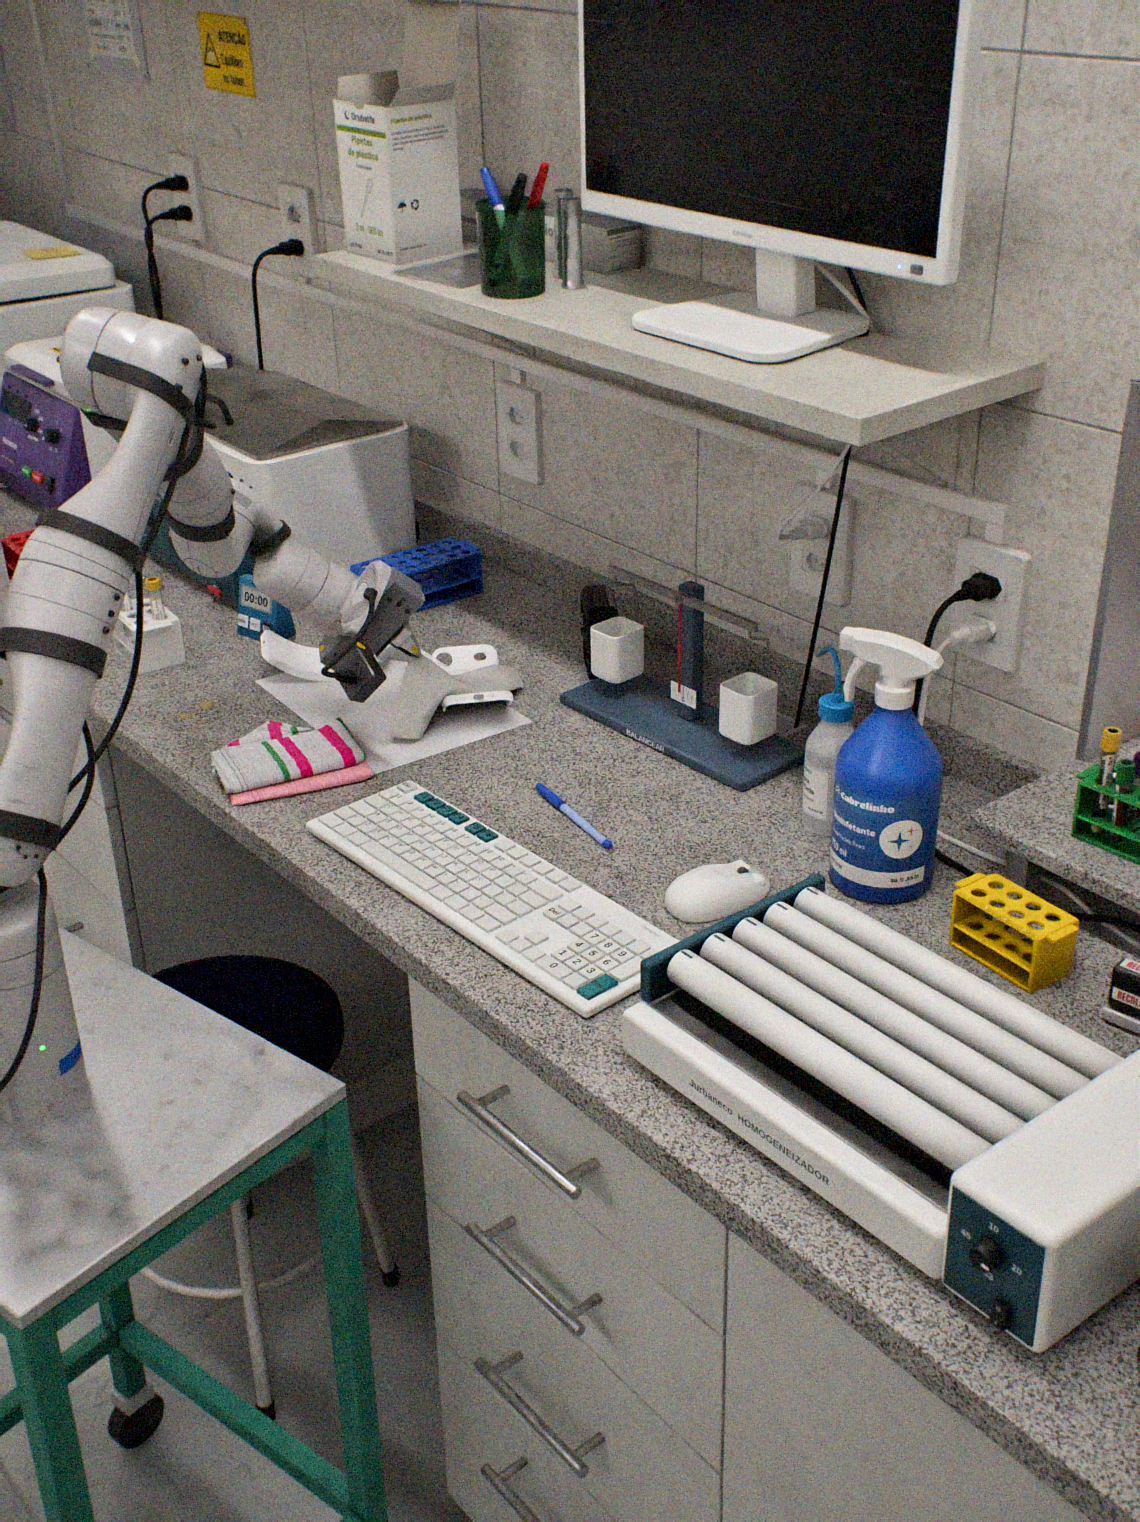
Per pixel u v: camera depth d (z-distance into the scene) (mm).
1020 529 1689
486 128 2145
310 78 2417
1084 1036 1446
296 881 1730
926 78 1455
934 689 1846
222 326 2856
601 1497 1692
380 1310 2397
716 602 2084
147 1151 1537
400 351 2458
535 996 1511
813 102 1556
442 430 2438
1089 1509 1075
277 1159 1568
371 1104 2721
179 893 2330
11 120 3232
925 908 1619
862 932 1425
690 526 2077
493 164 2157
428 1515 2112
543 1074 1450
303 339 2663
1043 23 1506
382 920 1623
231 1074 1628
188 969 2261
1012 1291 1132
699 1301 1425
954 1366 1144
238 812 1811
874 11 1476
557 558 2304
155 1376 2311
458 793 1836
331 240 2508
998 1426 1119
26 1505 2148
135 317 1506
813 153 1574
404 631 1933
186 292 2918
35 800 1455
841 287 1723
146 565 2435
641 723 1939
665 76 1691
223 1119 1571
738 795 1817
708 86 1650
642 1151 1361
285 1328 2374
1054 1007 1481
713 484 2020
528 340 1802
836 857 1636
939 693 1842
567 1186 1454
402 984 2662
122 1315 2111
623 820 1777
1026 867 1623
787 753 1867
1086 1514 1079
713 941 1414
